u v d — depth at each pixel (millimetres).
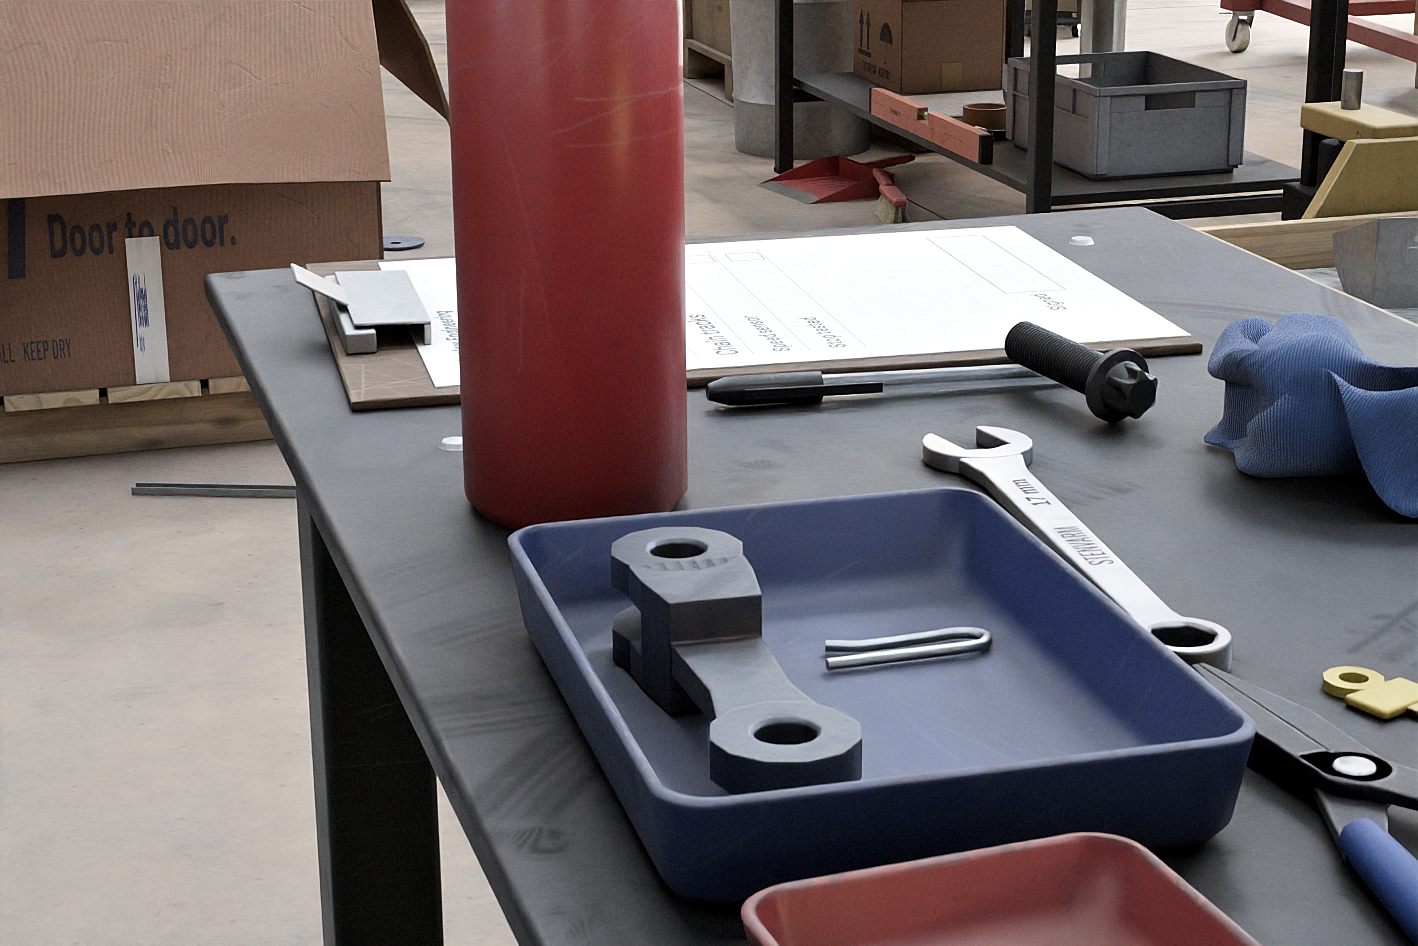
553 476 783
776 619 713
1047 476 846
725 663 628
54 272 3673
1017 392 943
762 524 724
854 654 687
